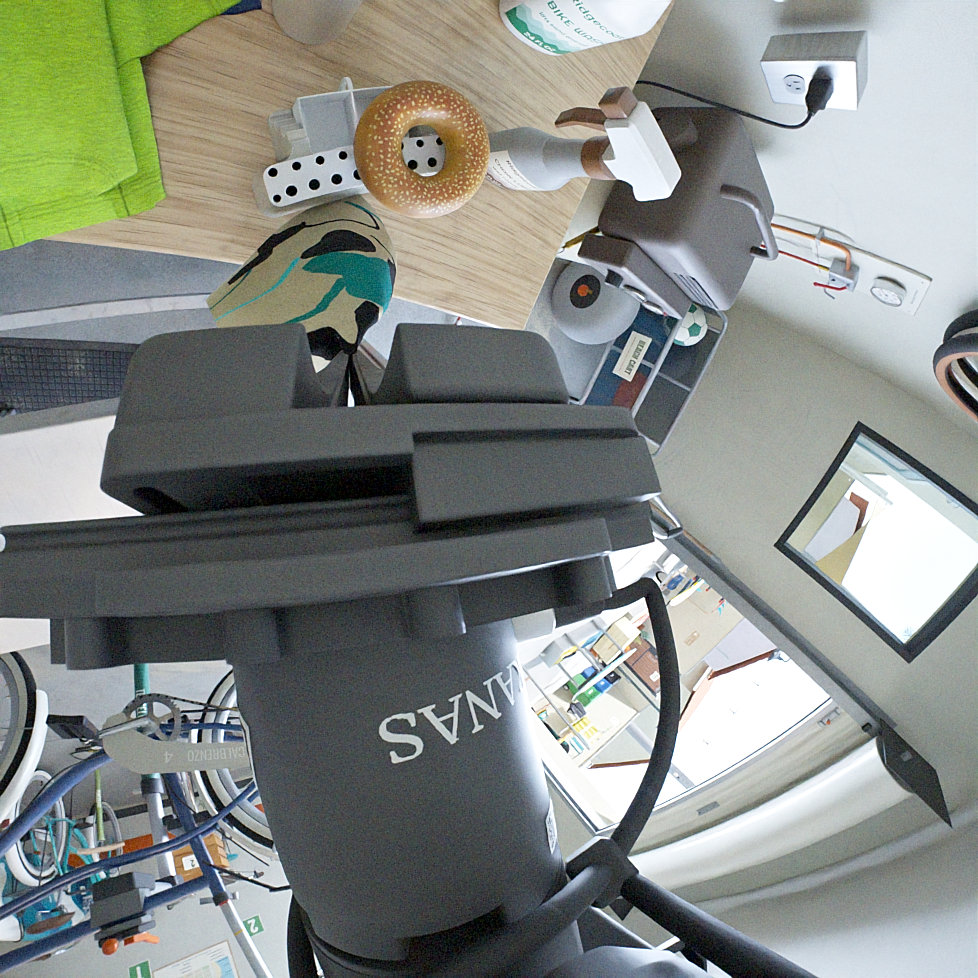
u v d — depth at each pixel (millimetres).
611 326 1325
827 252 692
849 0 149
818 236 634
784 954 788
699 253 506
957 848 596
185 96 130
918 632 1112
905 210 380
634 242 545
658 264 603
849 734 1208
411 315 1239
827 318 1106
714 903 1495
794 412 1575
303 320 124
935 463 1049
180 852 1114
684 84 431
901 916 563
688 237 470
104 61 79
